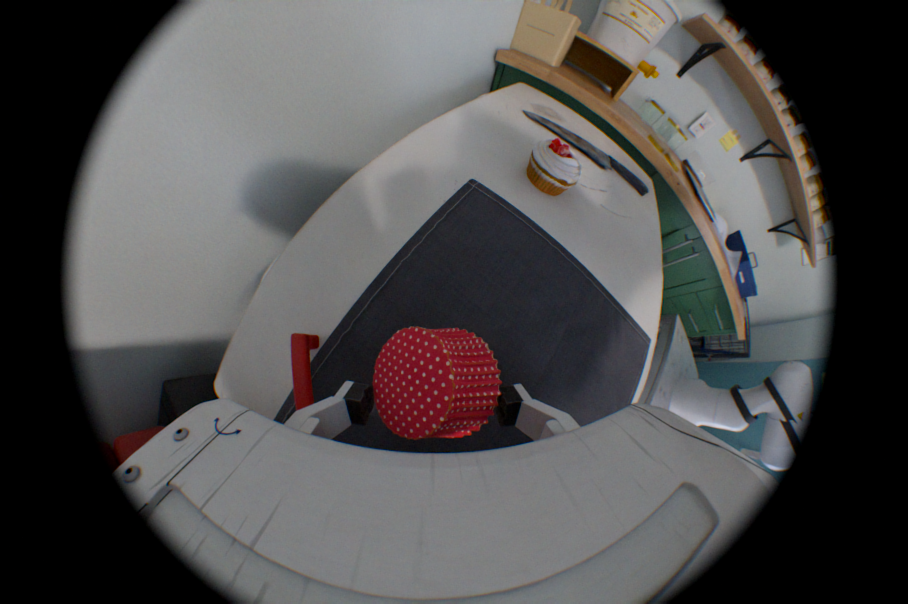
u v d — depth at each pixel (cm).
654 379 27.5
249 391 10.1
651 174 31.4
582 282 16.4
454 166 18.3
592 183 21.3
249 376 10.5
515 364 13.8
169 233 5.9
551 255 16.7
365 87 17.4
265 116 9.8
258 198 15.5
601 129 33.1
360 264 14.5
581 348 14.7
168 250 6.2
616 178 23.5
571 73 30.8
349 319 13.3
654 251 20.4
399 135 31.8
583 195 20.1
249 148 10.7
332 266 14.2
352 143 24.0
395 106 24.8
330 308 13.4
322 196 26.2
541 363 14.0
